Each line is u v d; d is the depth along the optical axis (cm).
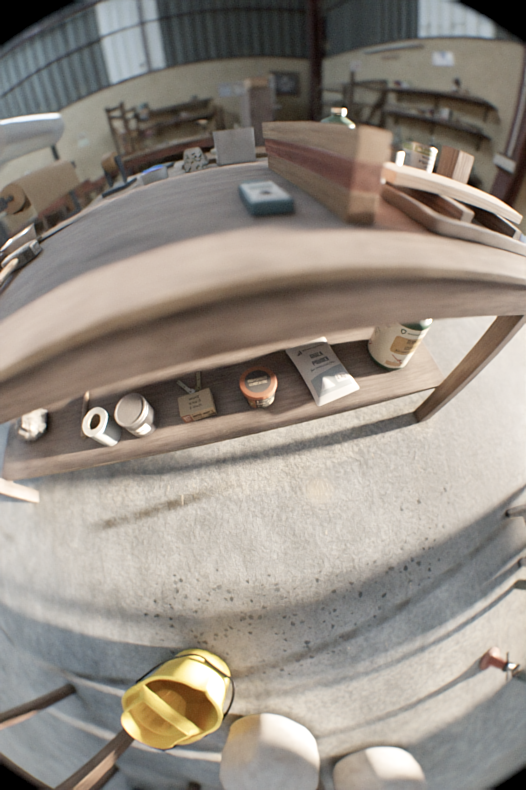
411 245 23.9
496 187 86.8
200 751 29.6
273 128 31.7
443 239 25.9
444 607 58.3
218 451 94.1
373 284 25.3
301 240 23.7
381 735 30.1
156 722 28.8
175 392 81.4
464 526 72.3
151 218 32.0
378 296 27.2
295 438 95.0
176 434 74.4
